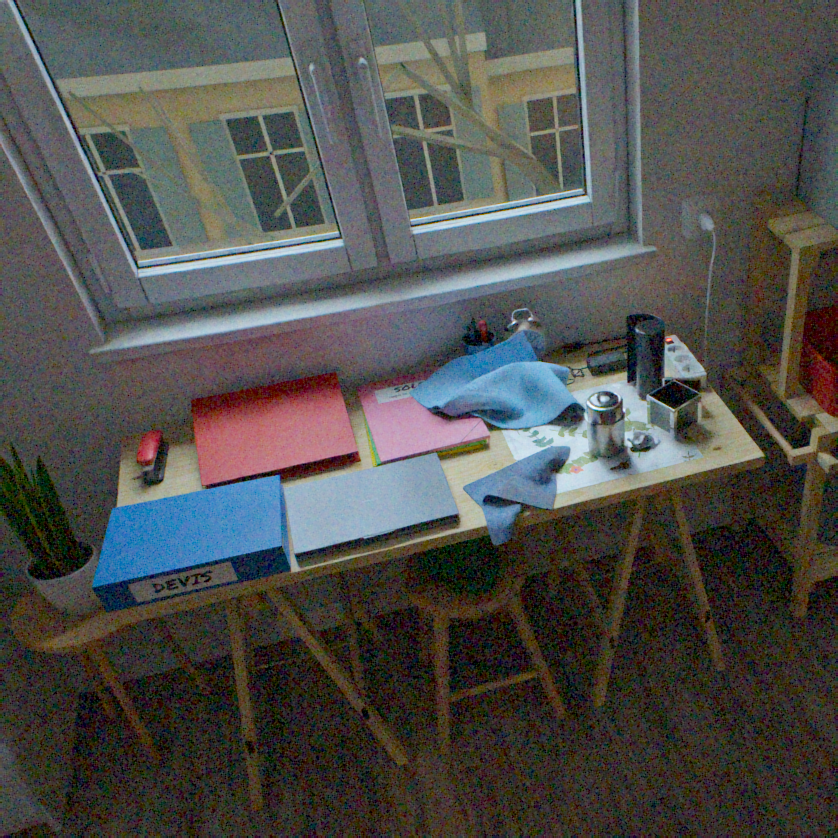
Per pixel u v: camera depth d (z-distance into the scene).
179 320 2.102
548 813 2.228
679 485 1.961
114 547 1.801
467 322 2.250
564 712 2.424
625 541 2.125
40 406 2.084
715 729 2.378
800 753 2.314
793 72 2.126
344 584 2.483
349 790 2.310
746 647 2.573
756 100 2.137
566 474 1.974
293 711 2.501
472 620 2.707
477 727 2.424
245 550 1.752
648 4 1.948
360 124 1.976
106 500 2.266
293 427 2.078
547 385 2.114
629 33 2.025
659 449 2.020
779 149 2.226
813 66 2.133
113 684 2.236
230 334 2.070
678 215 2.247
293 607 1.948
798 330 2.234
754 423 2.733
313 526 1.855
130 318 2.106
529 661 2.579
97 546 2.337
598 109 2.102
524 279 2.193
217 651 2.645
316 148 2.013
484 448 2.060
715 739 2.356
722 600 2.710
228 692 2.564
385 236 2.130
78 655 2.347
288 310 2.118
